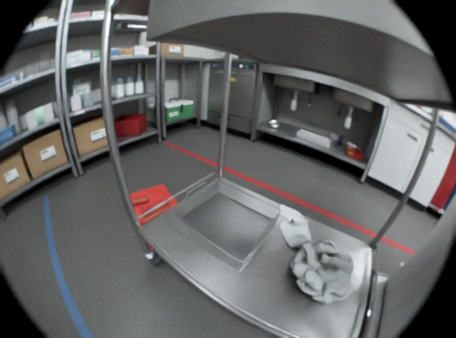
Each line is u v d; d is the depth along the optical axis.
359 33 0.071
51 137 0.803
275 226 0.534
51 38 0.518
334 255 0.376
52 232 0.576
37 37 0.365
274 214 0.546
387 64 0.096
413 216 0.795
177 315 0.430
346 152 1.313
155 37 0.162
